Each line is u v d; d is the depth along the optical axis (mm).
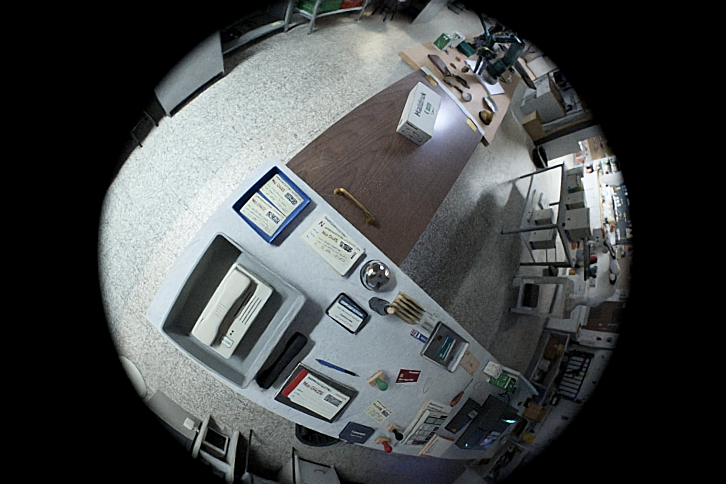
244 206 442
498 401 695
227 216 430
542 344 2553
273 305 461
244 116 1223
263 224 457
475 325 1972
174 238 1044
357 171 578
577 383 1808
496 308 2118
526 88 3286
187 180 1078
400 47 1814
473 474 1746
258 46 1218
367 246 559
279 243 476
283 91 1330
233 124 1194
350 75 1553
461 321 1891
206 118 1107
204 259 379
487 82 929
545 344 2485
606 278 2313
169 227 1029
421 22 2022
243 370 421
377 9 1755
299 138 1382
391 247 608
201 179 1120
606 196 2824
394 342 579
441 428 651
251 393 424
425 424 584
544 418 1890
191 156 1082
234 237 436
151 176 954
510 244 2263
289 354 443
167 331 323
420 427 575
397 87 651
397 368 580
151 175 953
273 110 1306
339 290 526
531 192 2180
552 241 1803
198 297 394
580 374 1861
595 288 2473
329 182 546
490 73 883
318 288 507
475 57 965
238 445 1066
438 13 2346
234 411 1108
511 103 2729
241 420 1117
